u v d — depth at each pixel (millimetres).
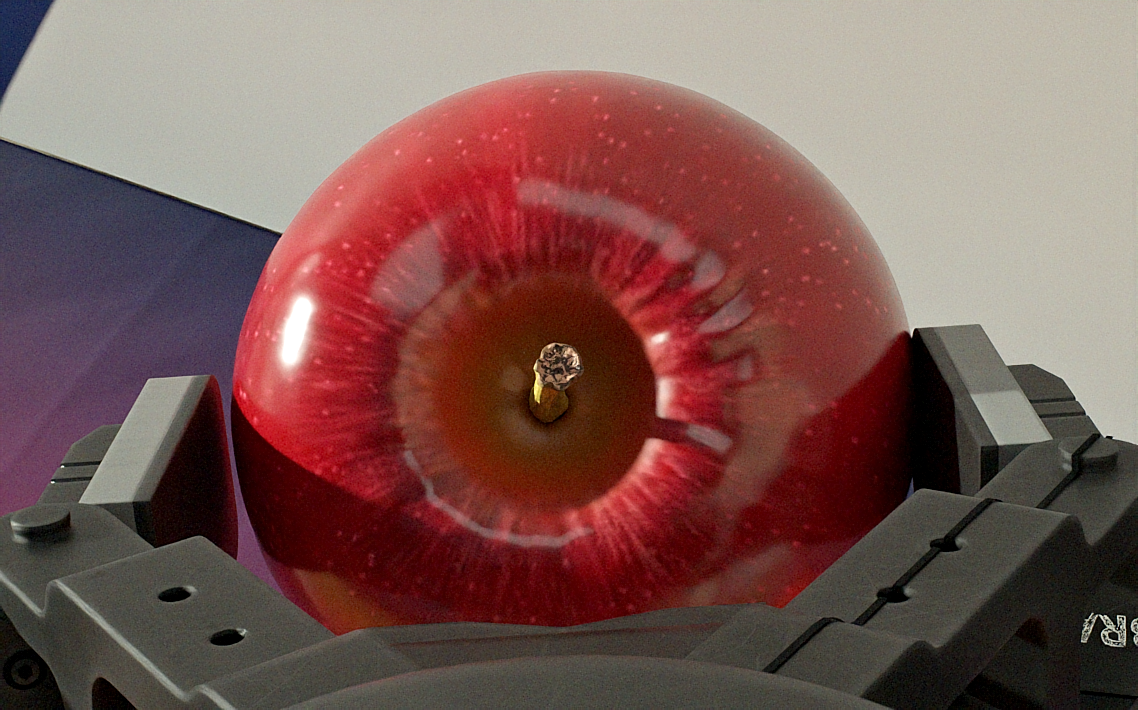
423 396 194
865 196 337
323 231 200
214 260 428
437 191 197
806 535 193
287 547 200
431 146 201
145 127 427
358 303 194
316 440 194
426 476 193
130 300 422
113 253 432
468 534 191
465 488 193
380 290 194
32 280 428
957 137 318
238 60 394
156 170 437
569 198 193
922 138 322
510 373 201
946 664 132
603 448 197
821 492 193
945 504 152
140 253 431
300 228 204
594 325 197
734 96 335
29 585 161
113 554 166
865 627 130
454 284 195
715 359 191
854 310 197
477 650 148
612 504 191
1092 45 292
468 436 197
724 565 190
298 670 129
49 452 396
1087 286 328
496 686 88
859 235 205
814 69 322
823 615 136
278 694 126
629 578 190
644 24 333
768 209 195
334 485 194
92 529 171
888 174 331
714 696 87
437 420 195
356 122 390
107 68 418
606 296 194
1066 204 317
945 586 139
